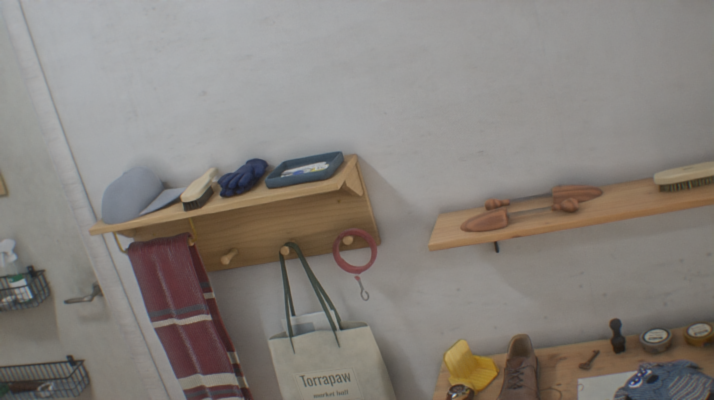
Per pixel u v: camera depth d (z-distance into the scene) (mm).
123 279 2310
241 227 2129
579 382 1871
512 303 2052
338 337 2098
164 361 2391
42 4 2038
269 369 2308
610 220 1731
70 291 2461
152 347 2382
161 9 1968
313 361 2145
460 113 1897
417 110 1919
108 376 2559
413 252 2062
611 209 1749
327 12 1878
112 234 2259
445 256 2046
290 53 1937
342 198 2030
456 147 1931
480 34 1816
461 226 1874
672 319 1966
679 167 1750
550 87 1824
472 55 1839
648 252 1915
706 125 1767
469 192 1966
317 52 1921
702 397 1606
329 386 2146
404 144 1959
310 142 2013
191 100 2044
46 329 2550
